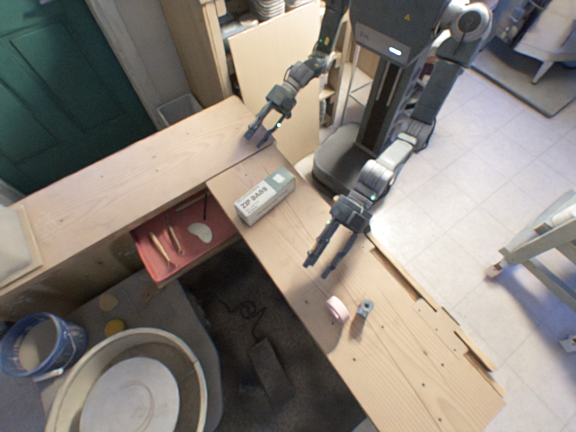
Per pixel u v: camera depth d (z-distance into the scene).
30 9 1.307
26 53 1.410
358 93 2.347
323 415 1.353
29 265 0.892
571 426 1.331
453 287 1.626
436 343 0.793
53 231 0.958
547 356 1.463
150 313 1.205
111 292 1.246
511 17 2.118
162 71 1.718
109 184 1.041
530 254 1.426
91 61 1.601
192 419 1.030
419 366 0.768
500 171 1.982
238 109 1.204
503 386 1.406
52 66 1.508
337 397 1.385
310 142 1.975
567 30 1.948
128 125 1.992
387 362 0.773
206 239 1.078
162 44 1.610
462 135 2.132
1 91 1.457
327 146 1.771
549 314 1.555
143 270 1.270
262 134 1.140
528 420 1.343
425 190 1.920
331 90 1.917
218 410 1.048
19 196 1.852
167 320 1.191
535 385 1.406
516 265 1.680
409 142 0.906
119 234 0.979
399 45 0.980
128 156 1.098
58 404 0.960
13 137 1.634
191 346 1.146
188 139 1.133
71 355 1.070
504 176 1.963
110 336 1.140
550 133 2.131
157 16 1.498
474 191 1.912
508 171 1.981
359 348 0.790
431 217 1.828
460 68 0.876
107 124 1.902
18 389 1.424
